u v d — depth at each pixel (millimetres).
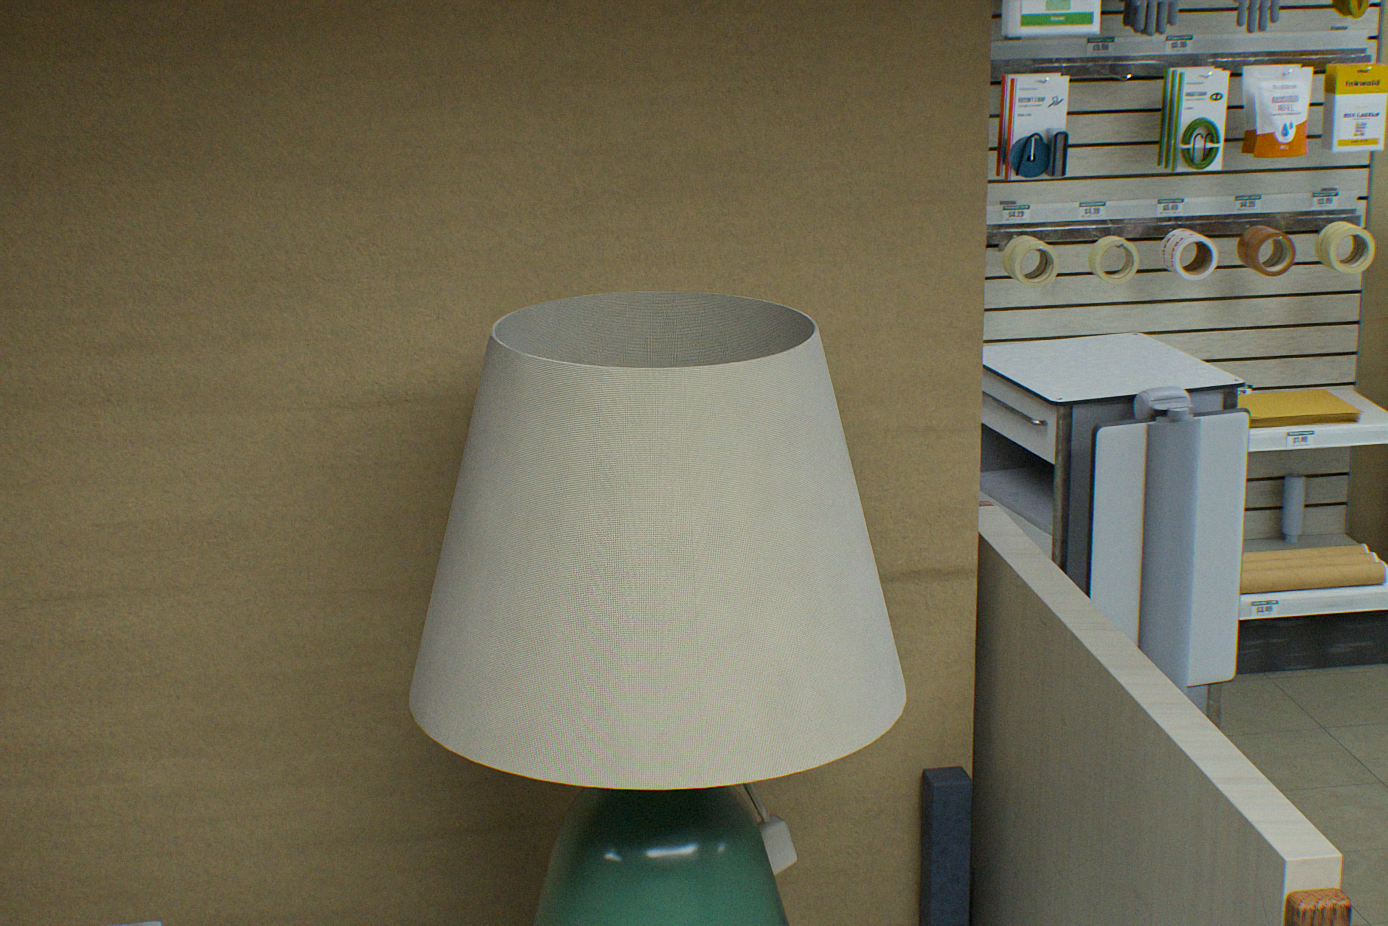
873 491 1853
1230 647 5395
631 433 1459
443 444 1787
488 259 1758
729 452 1467
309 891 1857
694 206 1774
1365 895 5085
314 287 1742
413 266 1750
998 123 6120
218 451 1760
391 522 1795
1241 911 1458
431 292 1757
